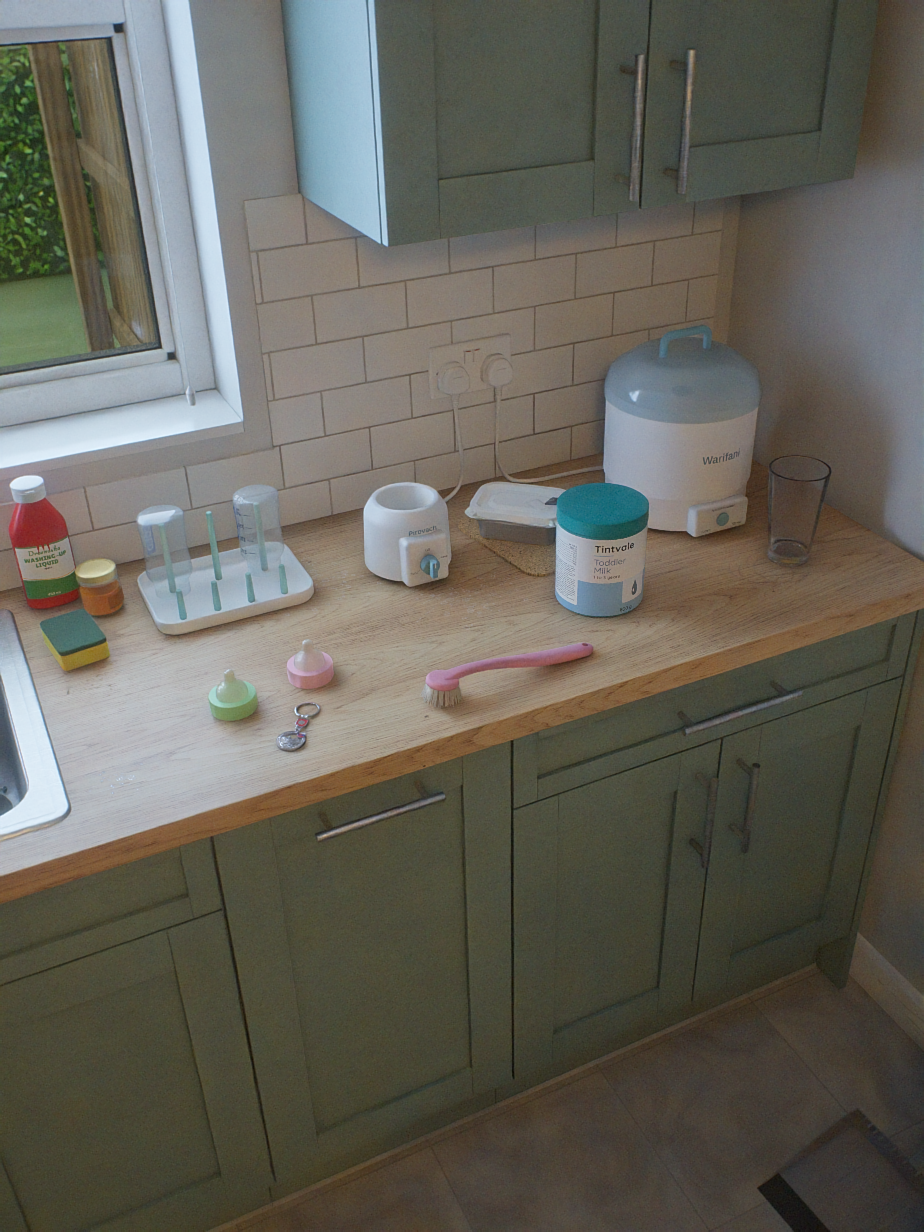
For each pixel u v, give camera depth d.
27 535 1.659
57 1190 1.591
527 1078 2.052
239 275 1.712
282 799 1.389
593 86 1.465
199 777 1.400
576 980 1.881
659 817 1.776
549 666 1.579
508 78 1.413
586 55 1.442
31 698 1.534
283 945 1.547
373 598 1.735
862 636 1.783
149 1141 1.624
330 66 1.458
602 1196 1.913
